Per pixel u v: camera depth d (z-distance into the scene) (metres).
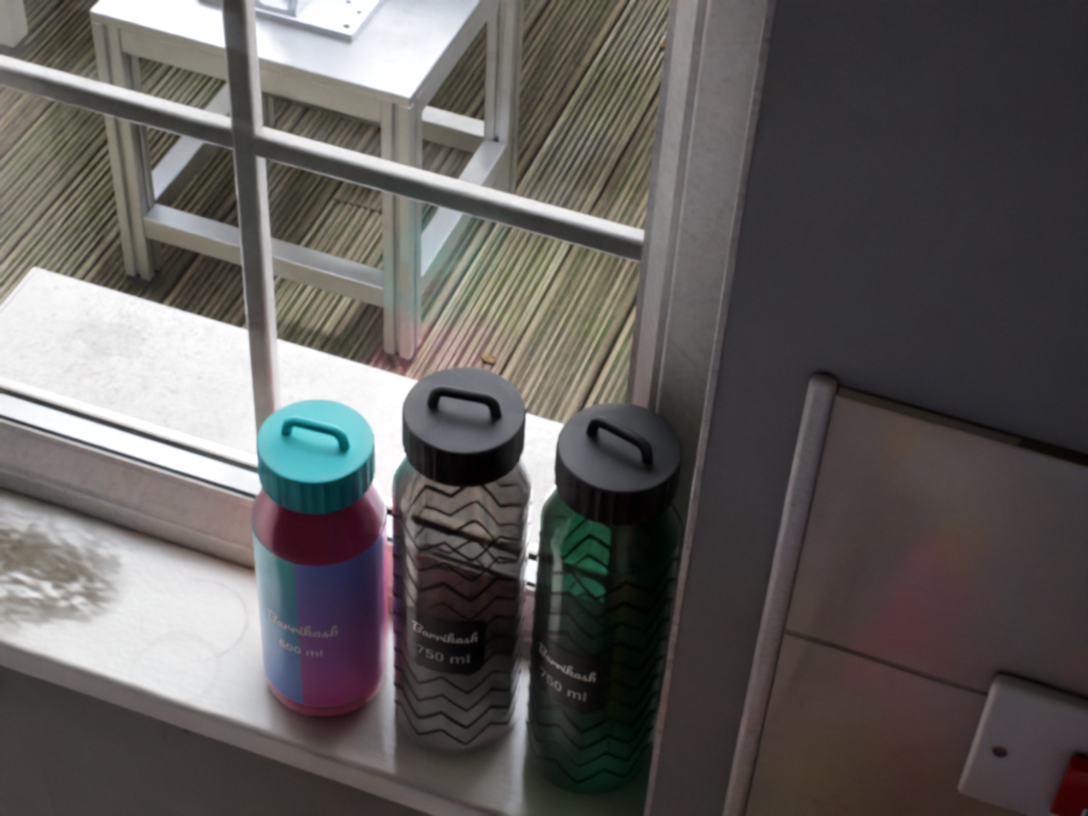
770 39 0.706
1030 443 0.785
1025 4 0.661
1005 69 0.680
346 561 1.027
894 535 0.840
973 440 0.788
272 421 1.015
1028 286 0.738
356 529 1.105
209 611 1.174
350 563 1.029
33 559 1.196
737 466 0.857
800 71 0.710
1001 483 0.798
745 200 0.758
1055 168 0.699
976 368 0.773
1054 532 0.806
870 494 0.829
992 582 0.838
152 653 1.151
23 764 1.255
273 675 1.110
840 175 0.735
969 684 0.886
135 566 1.196
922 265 0.749
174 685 1.136
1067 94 0.678
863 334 0.782
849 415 0.803
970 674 0.882
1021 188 0.710
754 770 0.988
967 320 0.759
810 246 0.762
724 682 0.961
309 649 1.073
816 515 0.849
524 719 1.129
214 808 1.205
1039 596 0.833
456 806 1.093
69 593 1.179
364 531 1.102
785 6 0.694
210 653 1.153
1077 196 0.704
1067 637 0.844
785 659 0.920
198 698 1.130
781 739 0.962
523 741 1.119
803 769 0.972
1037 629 0.847
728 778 1.012
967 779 0.914
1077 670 0.855
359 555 1.030
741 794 1.002
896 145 0.717
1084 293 0.731
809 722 0.945
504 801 1.090
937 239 0.738
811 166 0.736
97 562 1.196
